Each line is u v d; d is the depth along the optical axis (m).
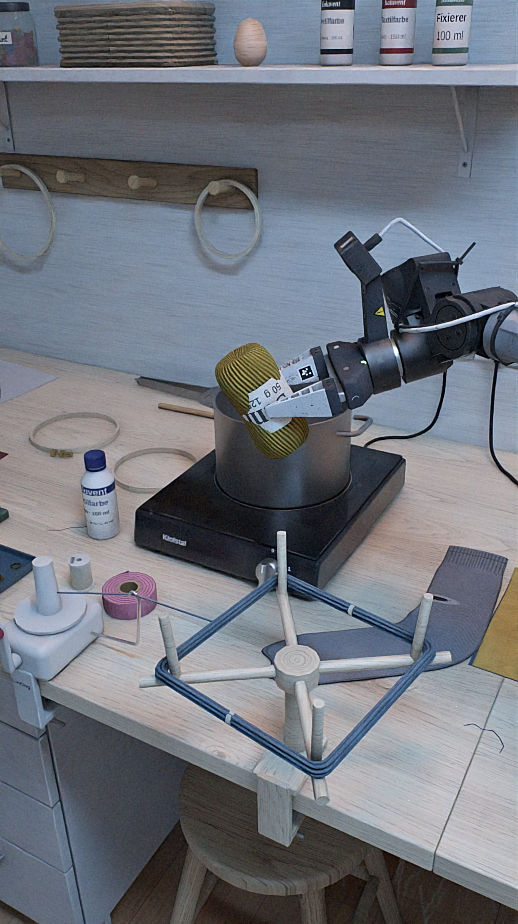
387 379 0.819
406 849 0.730
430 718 0.852
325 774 0.640
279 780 0.769
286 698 0.770
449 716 0.854
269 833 0.807
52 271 1.749
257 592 0.840
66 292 1.756
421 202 1.295
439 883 1.483
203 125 1.425
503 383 1.357
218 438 1.128
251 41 1.186
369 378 0.813
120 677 0.914
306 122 1.332
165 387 1.651
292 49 1.292
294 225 1.421
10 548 1.127
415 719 0.851
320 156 1.345
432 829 0.733
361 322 1.438
